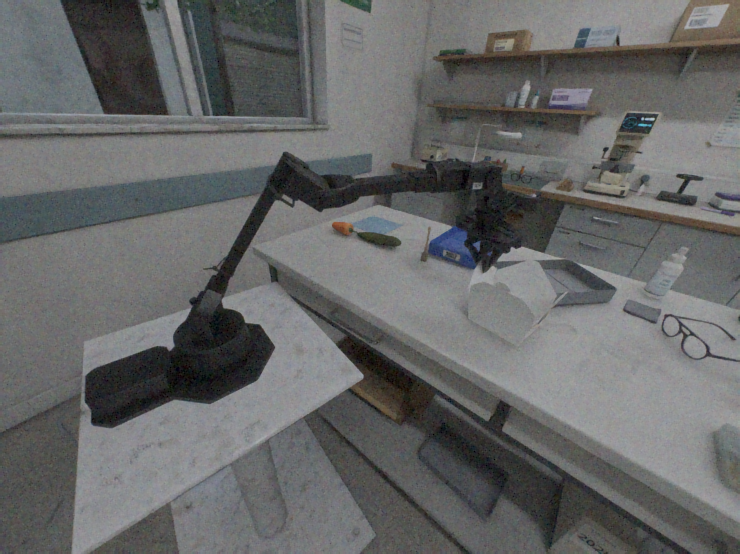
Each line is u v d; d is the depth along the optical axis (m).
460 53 2.143
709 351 0.532
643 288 0.790
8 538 0.948
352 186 0.428
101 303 1.344
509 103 2.122
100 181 1.188
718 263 1.418
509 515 0.882
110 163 1.192
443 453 1.023
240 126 1.509
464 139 2.534
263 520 0.896
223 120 1.583
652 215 1.482
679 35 1.481
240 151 1.579
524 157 2.210
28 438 1.215
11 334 1.153
